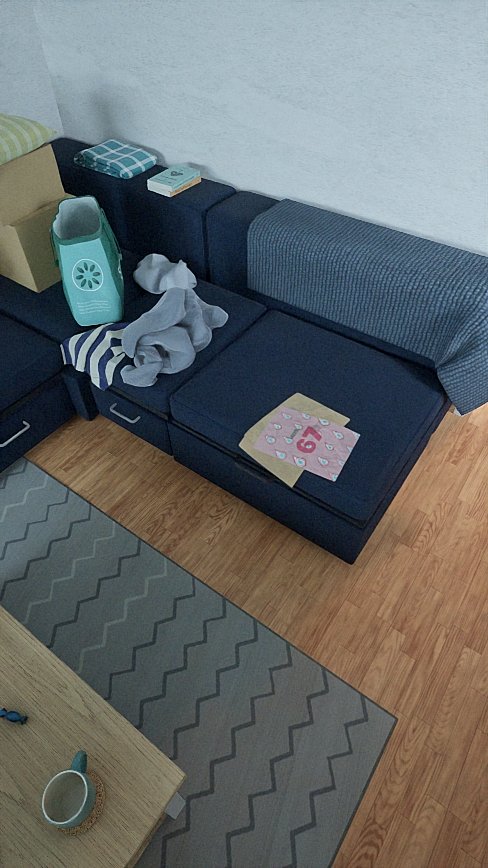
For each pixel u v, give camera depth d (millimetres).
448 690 1488
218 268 2155
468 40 1420
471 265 1665
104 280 1854
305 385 1764
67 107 2496
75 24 2165
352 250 1739
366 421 1624
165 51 1993
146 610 1654
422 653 1560
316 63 1693
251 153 2050
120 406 2004
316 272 1834
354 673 1522
